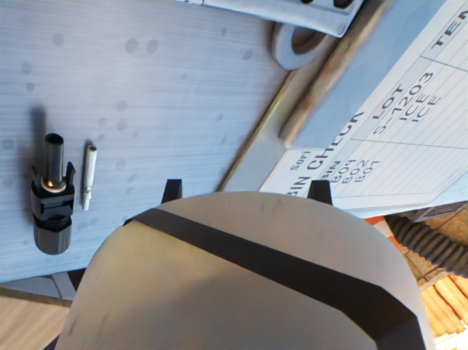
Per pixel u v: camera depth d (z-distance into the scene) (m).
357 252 0.065
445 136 0.290
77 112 0.153
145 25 0.135
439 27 0.190
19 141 0.153
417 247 2.260
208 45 0.152
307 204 0.071
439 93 0.239
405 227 2.288
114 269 0.072
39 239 0.185
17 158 0.159
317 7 0.141
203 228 0.061
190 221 0.065
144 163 0.191
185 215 0.072
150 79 0.154
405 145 0.276
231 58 0.161
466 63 0.224
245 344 0.052
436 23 0.187
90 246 0.230
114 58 0.141
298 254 0.062
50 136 0.149
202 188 0.228
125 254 0.073
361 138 0.245
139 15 0.132
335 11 0.145
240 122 0.195
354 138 0.241
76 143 0.165
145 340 0.056
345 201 0.313
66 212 0.176
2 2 0.113
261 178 0.238
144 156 0.187
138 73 0.150
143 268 0.067
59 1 0.119
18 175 0.166
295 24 0.145
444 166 0.338
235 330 0.054
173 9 0.135
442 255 2.186
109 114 0.159
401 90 0.220
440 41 0.199
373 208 0.354
